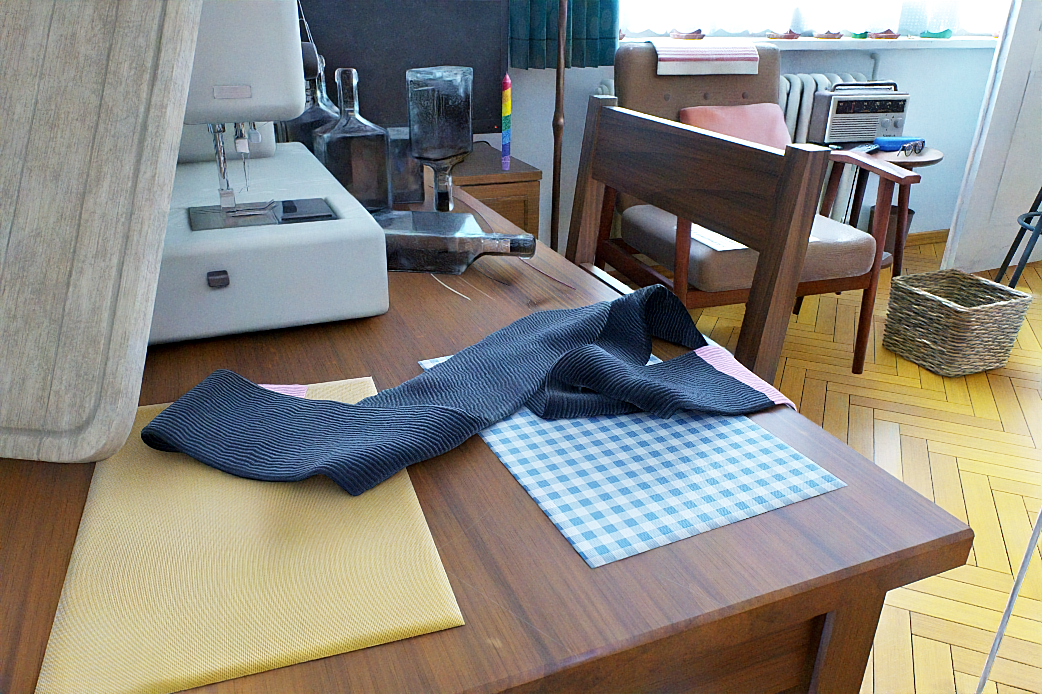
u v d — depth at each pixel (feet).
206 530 1.235
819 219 7.148
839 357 7.715
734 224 2.518
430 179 3.573
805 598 1.157
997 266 10.248
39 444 1.319
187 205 2.068
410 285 2.283
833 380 7.248
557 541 1.228
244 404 1.551
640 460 1.444
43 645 1.017
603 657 1.028
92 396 1.314
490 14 6.810
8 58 1.471
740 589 1.136
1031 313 8.902
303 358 1.820
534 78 8.103
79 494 1.319
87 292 1.349
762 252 2.381
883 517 1.300
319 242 1.860
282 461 1.383
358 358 1.825
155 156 1.370
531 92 8.149
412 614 1.077
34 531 1.228
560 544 1.222
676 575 1.161
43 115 1.433
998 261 10.215
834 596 1.185
